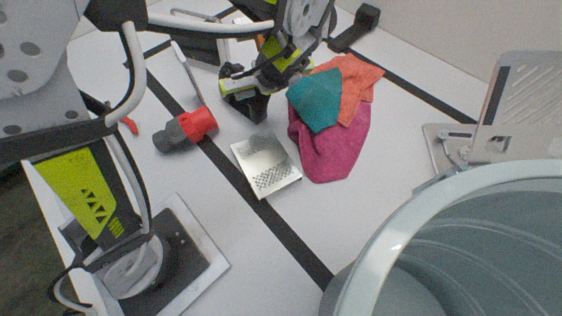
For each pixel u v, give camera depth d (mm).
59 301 315
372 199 451
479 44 549
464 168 330
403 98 569
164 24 127
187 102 583
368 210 441
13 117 110
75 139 132
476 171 136
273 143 485
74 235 247
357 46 666
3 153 113
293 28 238
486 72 573
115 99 595
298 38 295
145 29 124
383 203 446
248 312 369
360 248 409
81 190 159
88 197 166
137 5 111
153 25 127
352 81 576
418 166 481
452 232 230
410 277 381
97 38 717
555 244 193
